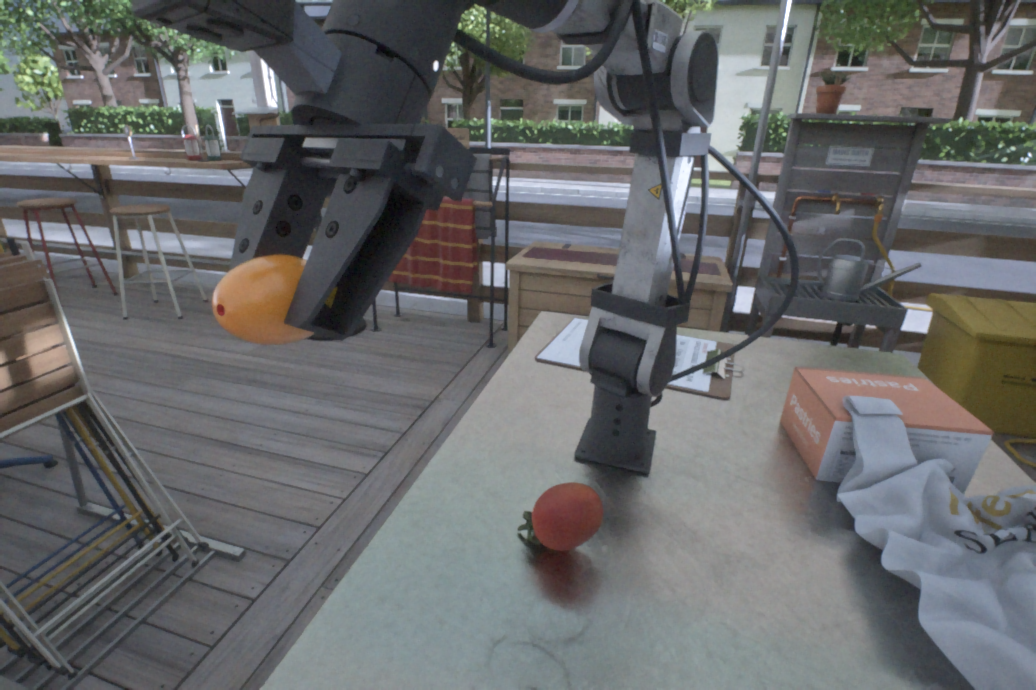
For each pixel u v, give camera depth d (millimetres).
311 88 216
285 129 252
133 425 2140
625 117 478
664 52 391
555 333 956
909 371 836
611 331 557
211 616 1314
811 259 2639
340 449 2025
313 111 222
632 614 398
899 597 416
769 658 366
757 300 2725
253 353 2855
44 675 1148
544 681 347
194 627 1282
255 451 1996
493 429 643
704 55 403
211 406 2305
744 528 490
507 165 2882
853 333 2720
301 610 1344
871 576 437
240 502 1721
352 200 211
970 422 521
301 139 251
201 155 3458
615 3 339
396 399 2412
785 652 370
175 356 2796
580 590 419
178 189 3714
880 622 394
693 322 2406
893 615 400
